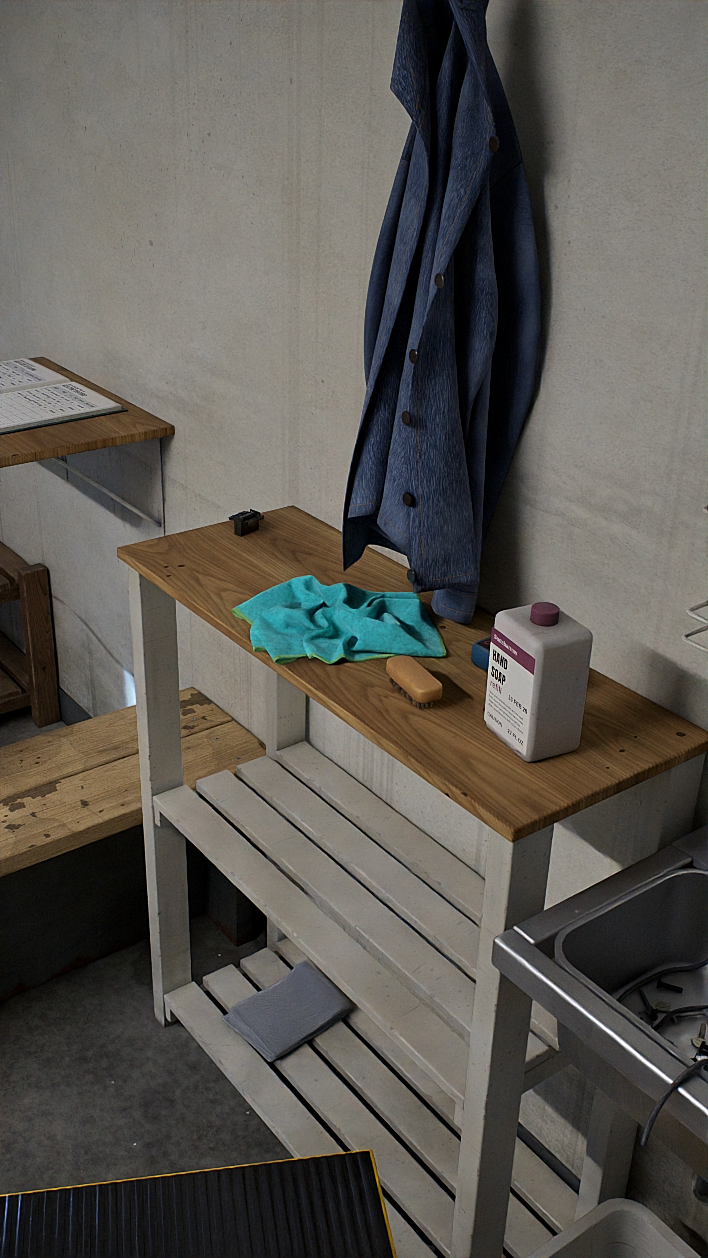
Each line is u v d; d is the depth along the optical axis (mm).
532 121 1500
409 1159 2020
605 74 1397
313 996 2304
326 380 1980
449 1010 1702
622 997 1435
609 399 1514
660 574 1520
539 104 1485
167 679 2058
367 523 1730
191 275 2232
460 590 1686
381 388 1602
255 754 2403
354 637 1667
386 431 1622
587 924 1371
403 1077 2192
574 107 1444
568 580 1652
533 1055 1633
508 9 1486
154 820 2158
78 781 2307
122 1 2184
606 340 1494
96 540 2875
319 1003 2290
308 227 1915
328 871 1963
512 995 1464
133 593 1978
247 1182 1323
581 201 1471
